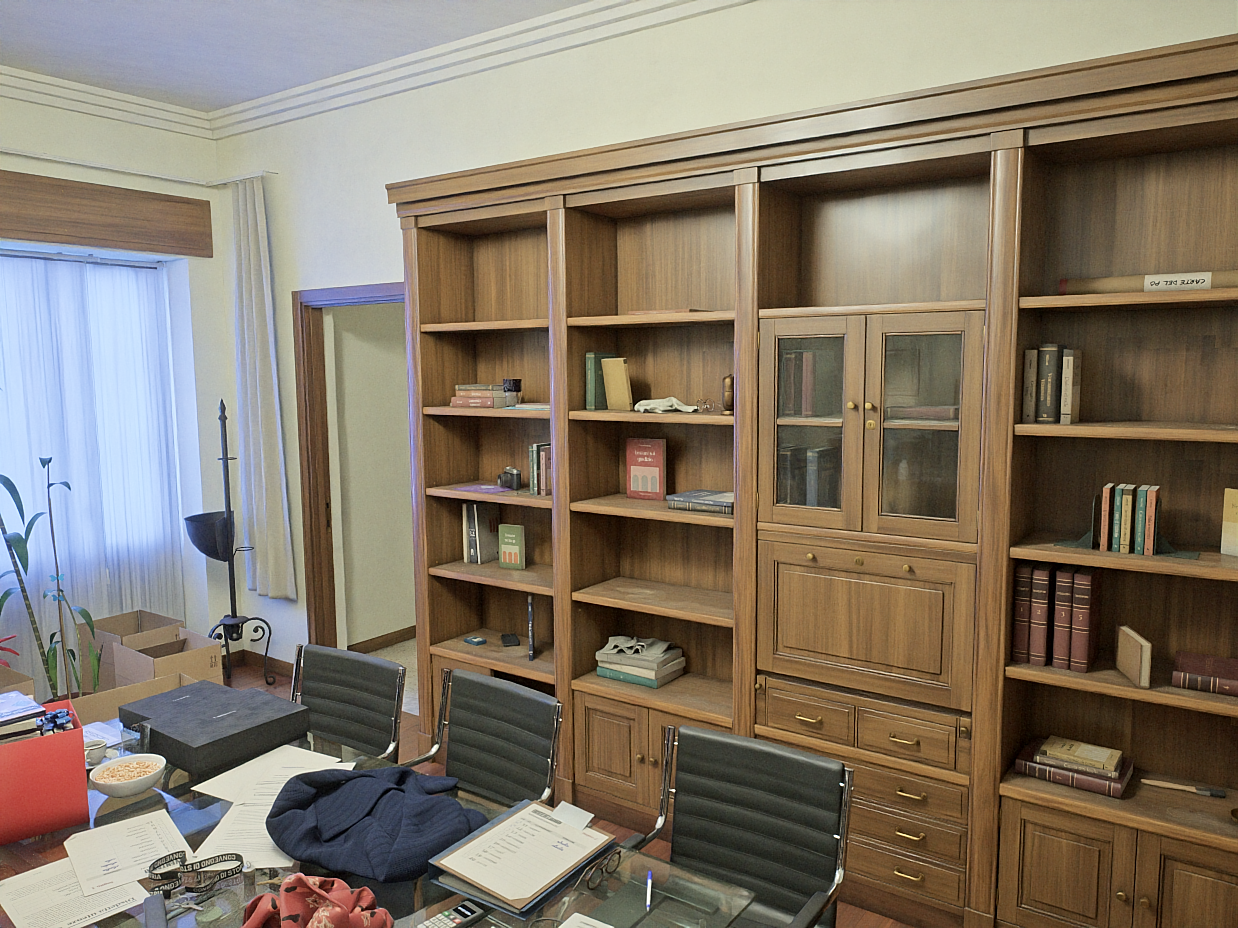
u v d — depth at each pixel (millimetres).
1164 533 2707
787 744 3119
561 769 3704
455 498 4175
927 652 2816
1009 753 2804
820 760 2221
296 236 4923
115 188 4797
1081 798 2621
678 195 3217
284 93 4710
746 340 3048
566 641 3626
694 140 3017
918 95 2585
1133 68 2292
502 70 4000
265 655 5174
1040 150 2575
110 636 4753
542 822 2025
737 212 3026
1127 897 2553
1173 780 2729
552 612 4110
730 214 3419
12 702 2125
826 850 2192
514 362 4099
